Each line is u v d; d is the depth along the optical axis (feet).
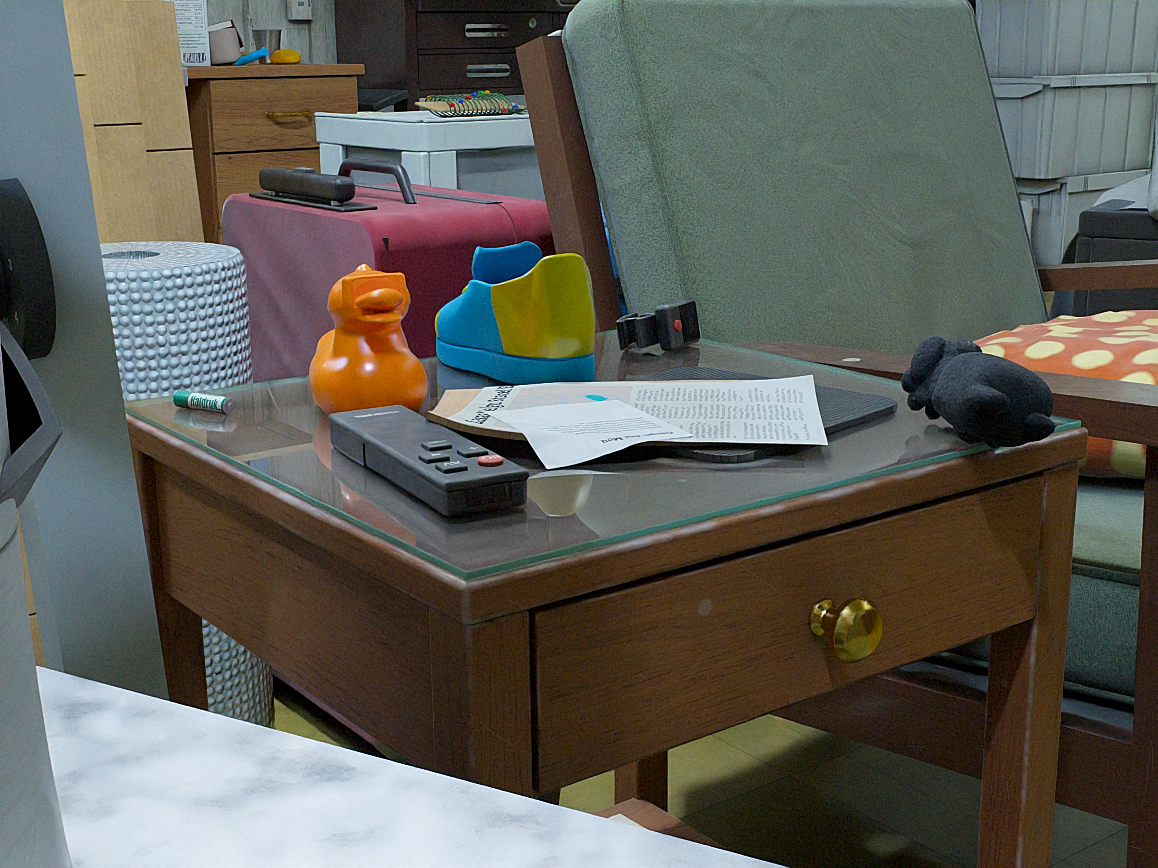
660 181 4.570
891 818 5.346
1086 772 3.569
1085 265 5.840
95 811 1.550
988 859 3.220
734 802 5.470
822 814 5.379
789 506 2.527
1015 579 2.950
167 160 5.856
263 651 2.871
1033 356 4.383
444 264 5.252
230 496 2.781
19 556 0.943
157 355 4.726
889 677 3.970
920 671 4.032
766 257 4.775
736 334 4.632
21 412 0.991
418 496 2.502
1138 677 3.412
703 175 4.650
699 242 4.601
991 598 2.916
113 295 4.652
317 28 14.303
